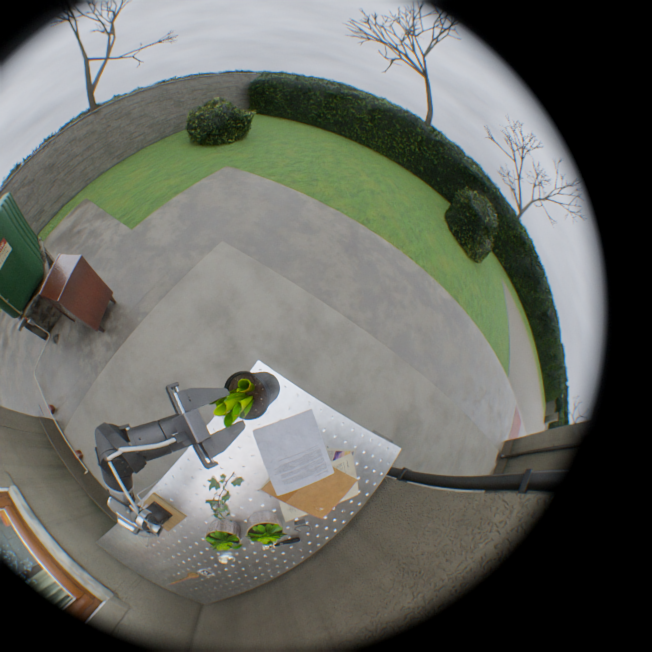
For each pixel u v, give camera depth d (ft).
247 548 1.316
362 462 1.891
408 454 3.750
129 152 10.537
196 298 5.679
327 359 5.038
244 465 1.965
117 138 8.698
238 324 5.391
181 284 5.861
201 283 5.881
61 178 7.021
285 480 1.835
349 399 4.598
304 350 5.134
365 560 0.595
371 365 4.955
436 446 3.665
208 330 5.305
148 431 0.804
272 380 1.411
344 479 1.795
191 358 4.989
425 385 4.619
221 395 1.119
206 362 4.962
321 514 1.576
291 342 5.217
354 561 0.692
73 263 3.601
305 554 1.203
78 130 5.362
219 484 1.811
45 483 1.228
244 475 1.877
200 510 1.616
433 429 3.963
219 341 5.193
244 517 1.599
